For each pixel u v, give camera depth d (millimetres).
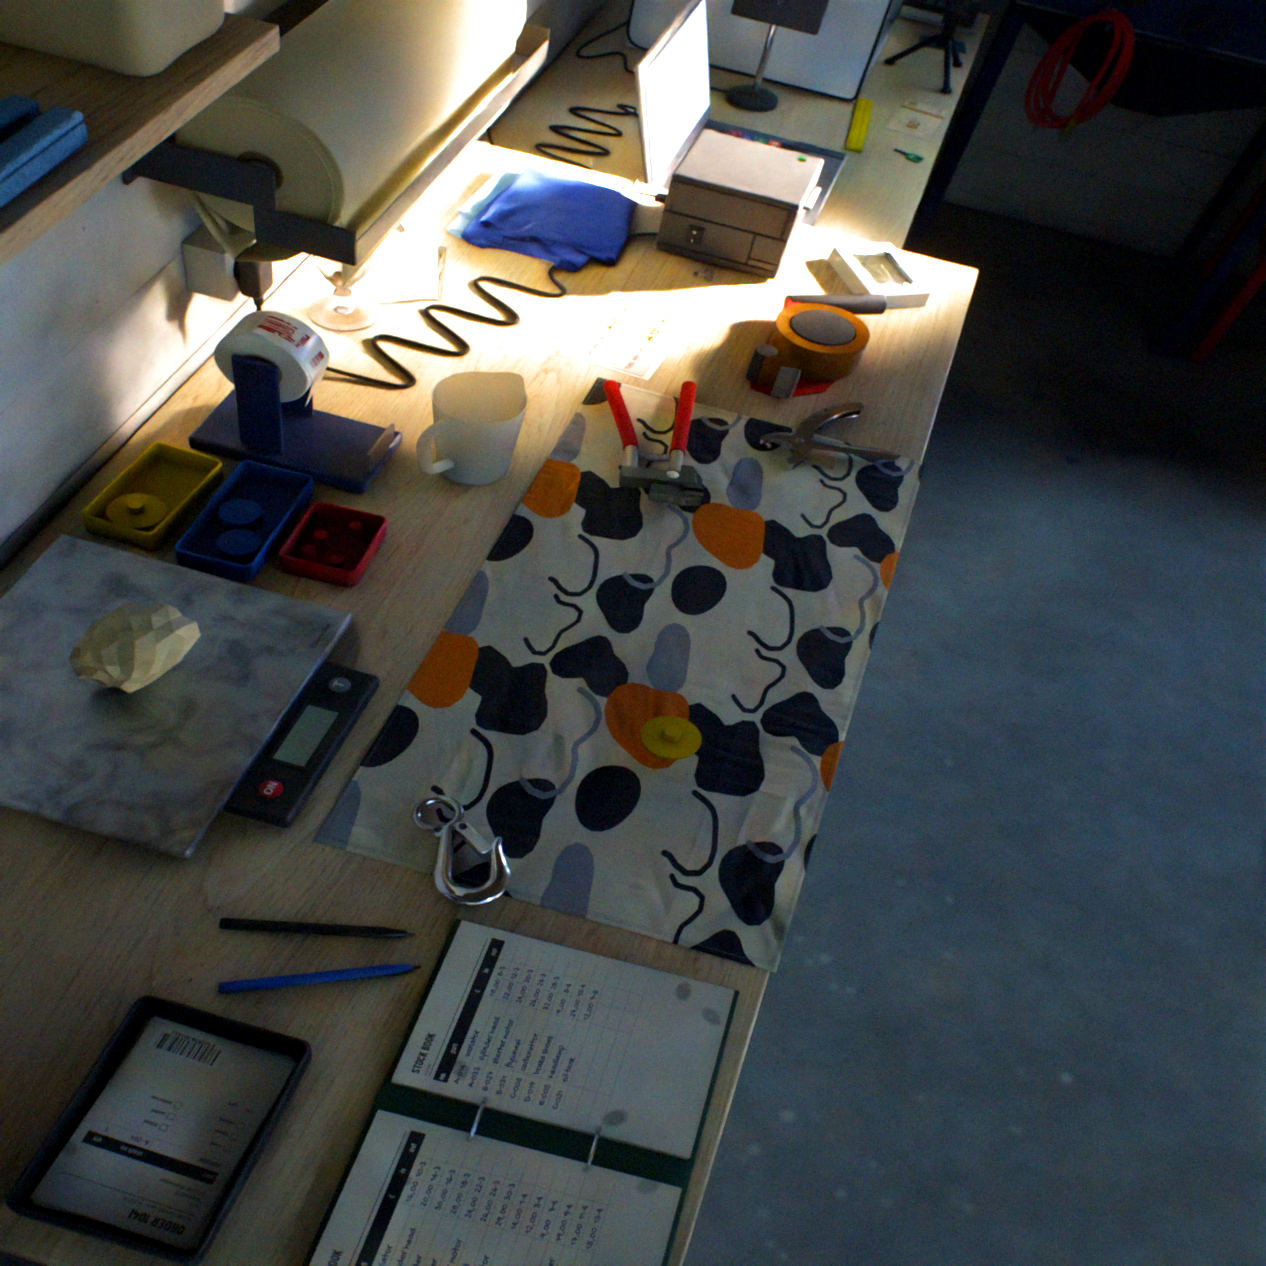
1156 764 2367
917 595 2565
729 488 1404
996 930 2091
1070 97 3260
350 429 1350
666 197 1611
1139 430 3025
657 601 1281
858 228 2010
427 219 1658
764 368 1503
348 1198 872
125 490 1271
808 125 2204
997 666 2471
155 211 1205
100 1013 940
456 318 1532
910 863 2152
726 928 1056
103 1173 863
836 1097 1872
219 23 789
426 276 1578
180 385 1394
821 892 2091
